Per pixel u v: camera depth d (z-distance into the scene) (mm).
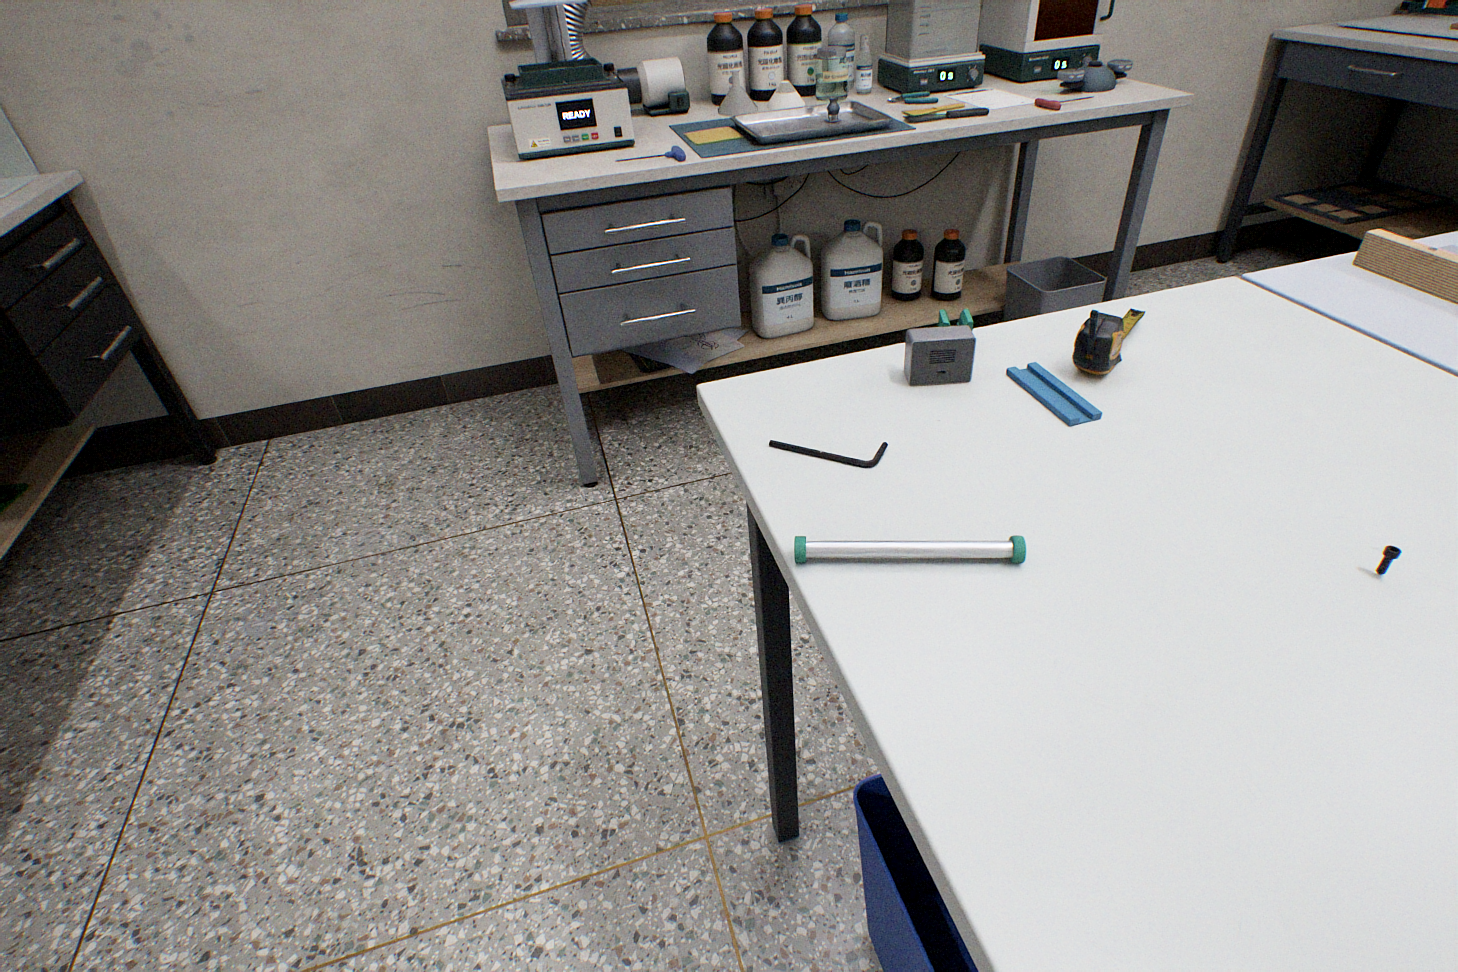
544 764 1301
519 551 1745
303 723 1394
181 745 1369
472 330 2197
